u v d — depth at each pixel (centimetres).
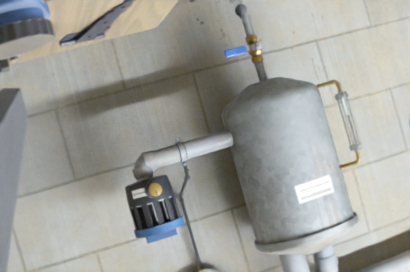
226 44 226.6
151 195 187.3
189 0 224.5
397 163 239.1
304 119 193.1
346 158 234.3
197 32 224.4
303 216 191.6
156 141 218.7
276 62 230.4
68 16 94.0
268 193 194.3
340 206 195.6
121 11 99.3
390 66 241.0
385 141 238.5
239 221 223.5
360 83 237.6
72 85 213.4
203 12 225.4
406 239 238.0
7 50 71.1
